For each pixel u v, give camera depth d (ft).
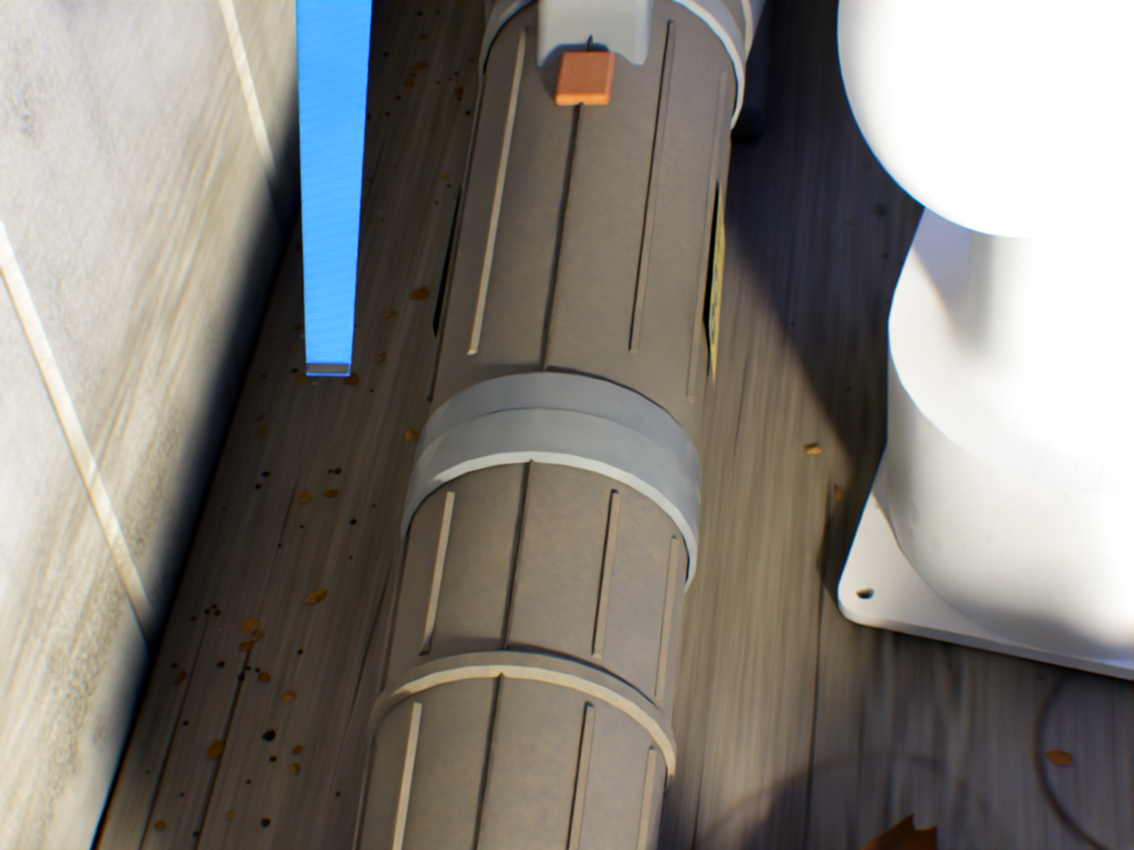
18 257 1.862
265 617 2.220
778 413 2.339
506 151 2.146
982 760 2.025
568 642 1.737
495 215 2.086
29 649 1.911
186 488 2.299
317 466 2.352
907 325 2.053
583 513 1.822
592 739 1.692
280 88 2.580
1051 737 2.035
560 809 1.644
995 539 1.995
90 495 2.066
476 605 1.763
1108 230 1.771
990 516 1.978
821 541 2.217
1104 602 1.997
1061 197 1.372
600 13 2.217
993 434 1.952
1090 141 1.318
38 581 1.925
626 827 1.677
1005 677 2.085
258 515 2.314
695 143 2.181
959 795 2.003
